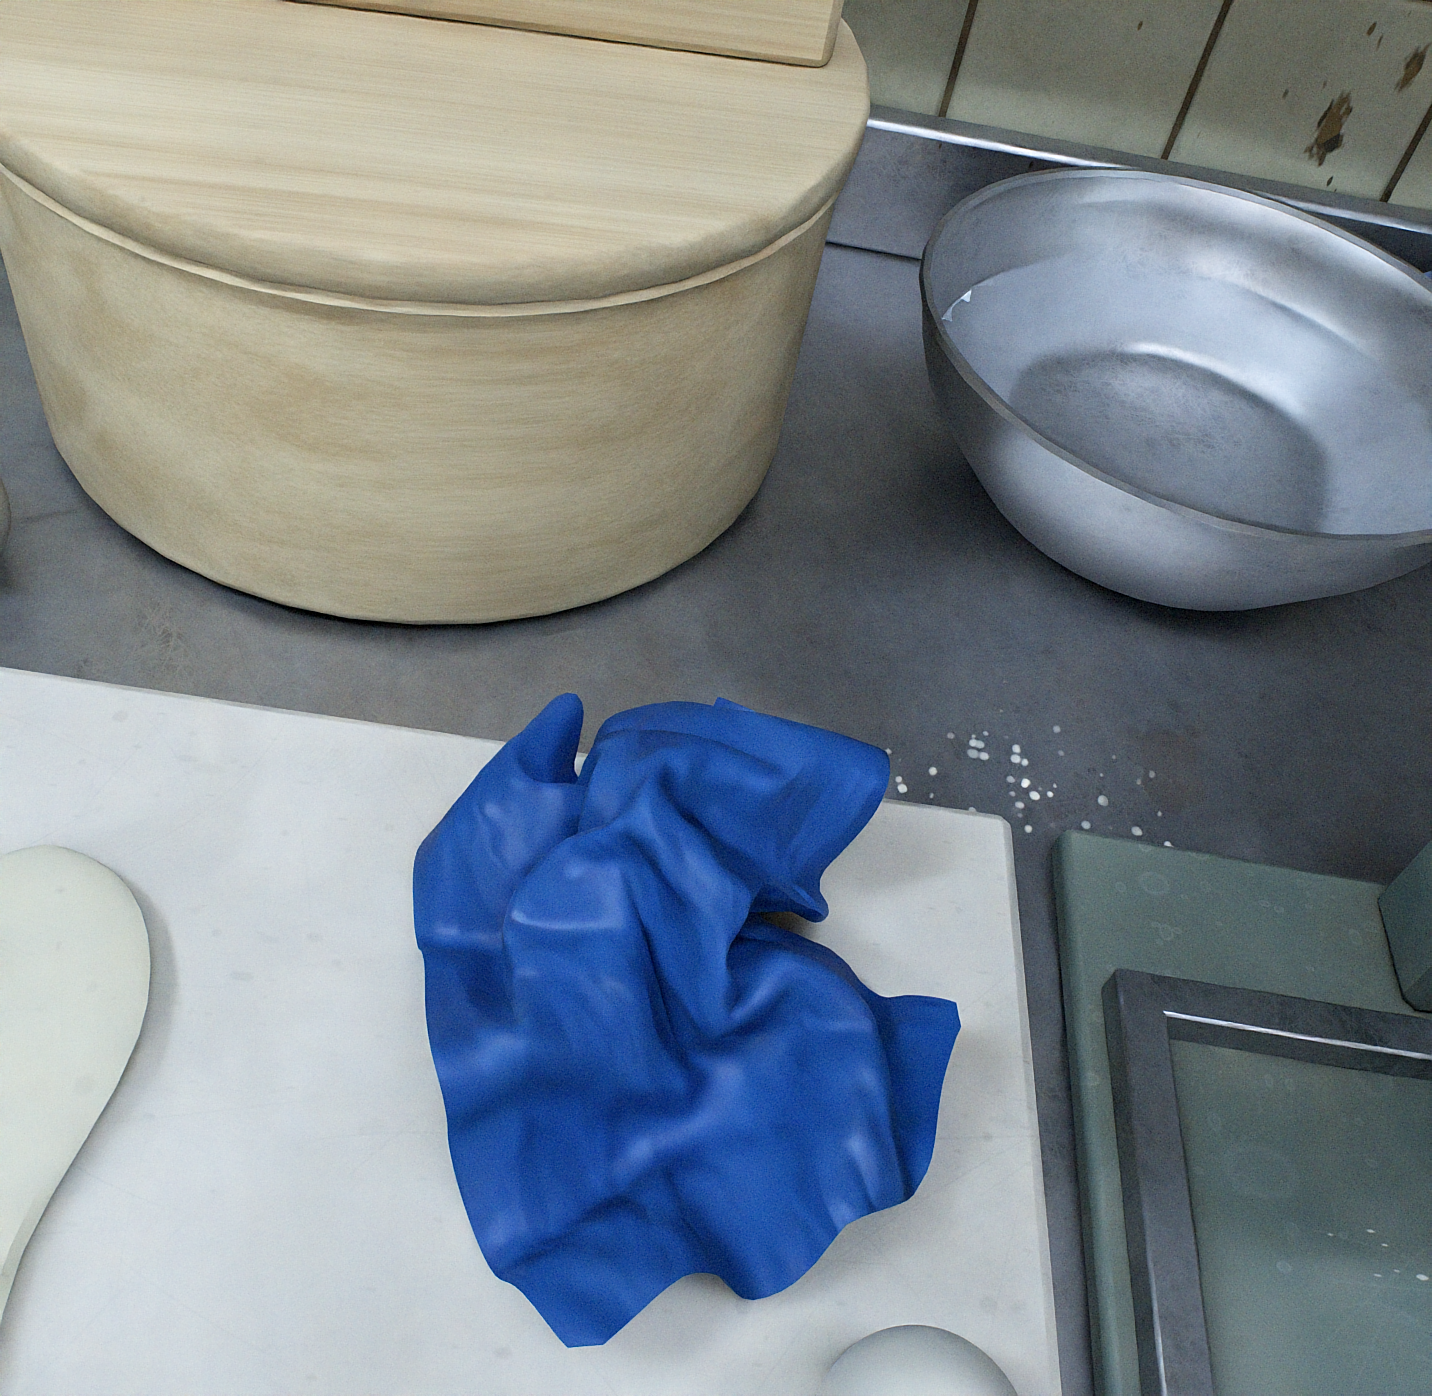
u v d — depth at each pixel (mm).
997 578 508
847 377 577
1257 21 575
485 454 397
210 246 345
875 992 369
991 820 413
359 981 350
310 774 389
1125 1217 339
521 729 429
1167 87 598
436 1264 308
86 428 429
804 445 543
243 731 395
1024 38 589
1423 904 390
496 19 426
